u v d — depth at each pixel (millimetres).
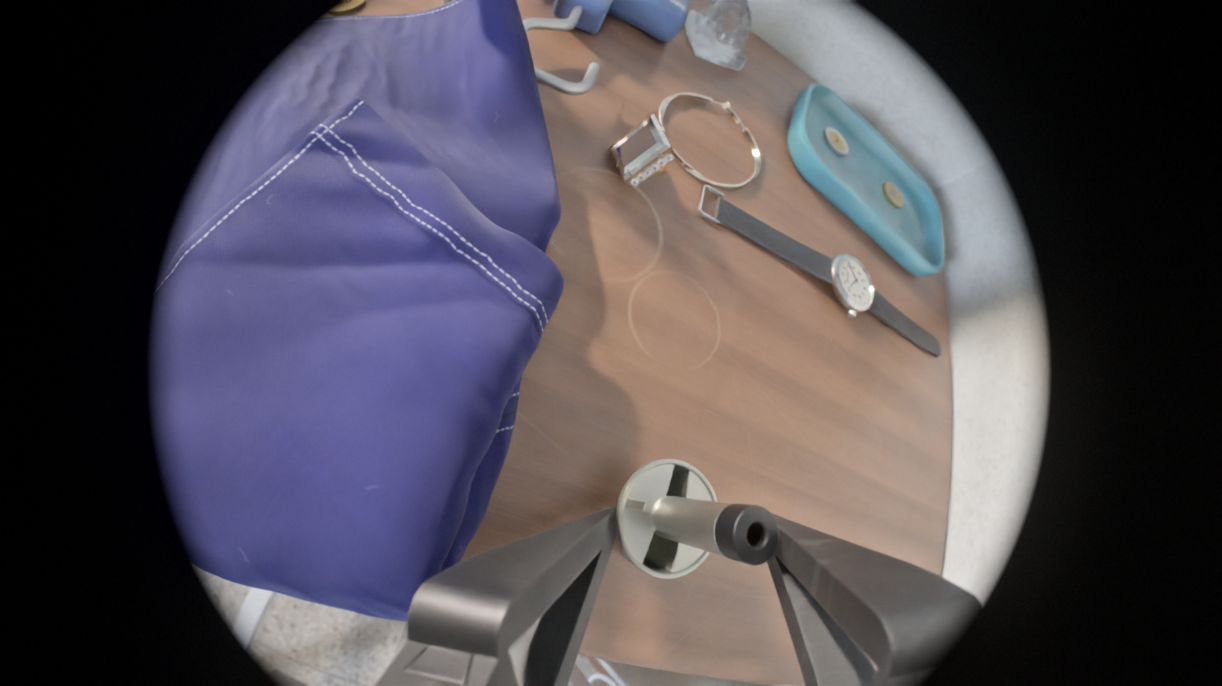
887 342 251
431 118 160
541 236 153
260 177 118
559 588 89
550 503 148
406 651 65
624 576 152
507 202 149
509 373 124
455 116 162
